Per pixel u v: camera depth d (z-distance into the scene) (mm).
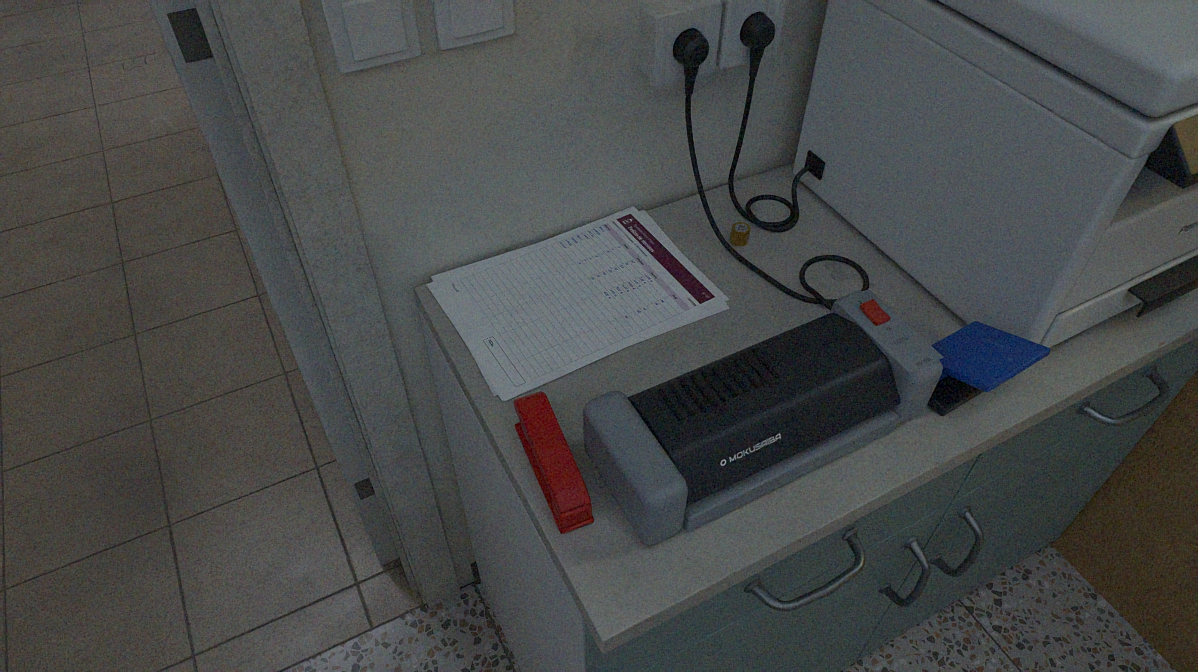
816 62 997
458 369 879
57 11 3180
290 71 732
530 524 795
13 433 1765
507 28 811
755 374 768
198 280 2110
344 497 1664
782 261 1008
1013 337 837
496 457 842
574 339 908
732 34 912
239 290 2086
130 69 2867
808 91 1095
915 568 1124
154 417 1800
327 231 862
